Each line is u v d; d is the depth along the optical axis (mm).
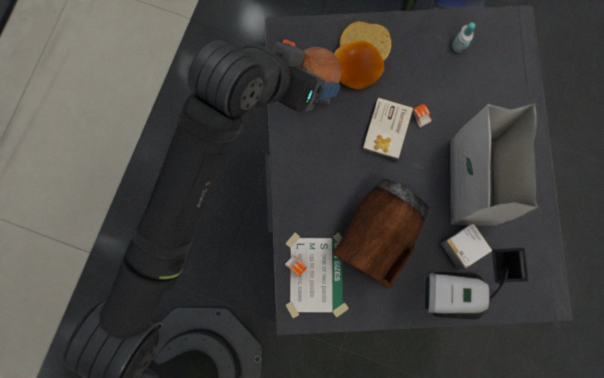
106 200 2239
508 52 1279
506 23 1290
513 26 1289
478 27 1289
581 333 2147
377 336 2148
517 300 1187
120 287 756
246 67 655
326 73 868
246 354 2092
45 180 2253
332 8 2371
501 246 1206
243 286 2181
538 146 1242
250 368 2084
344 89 1266
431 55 1278
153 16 2368
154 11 2372
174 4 2377
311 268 1199
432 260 1202
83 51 2343
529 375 2122
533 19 1296
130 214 2229
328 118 1255
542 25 2355
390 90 1265
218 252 2203
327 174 1233
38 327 2158
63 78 2324
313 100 806
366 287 1193
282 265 1201
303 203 1223
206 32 2355
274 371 2128
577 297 2169
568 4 2370
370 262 1085
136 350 768
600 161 2258
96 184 2250
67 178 2254
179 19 2365
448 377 2122
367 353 2137
